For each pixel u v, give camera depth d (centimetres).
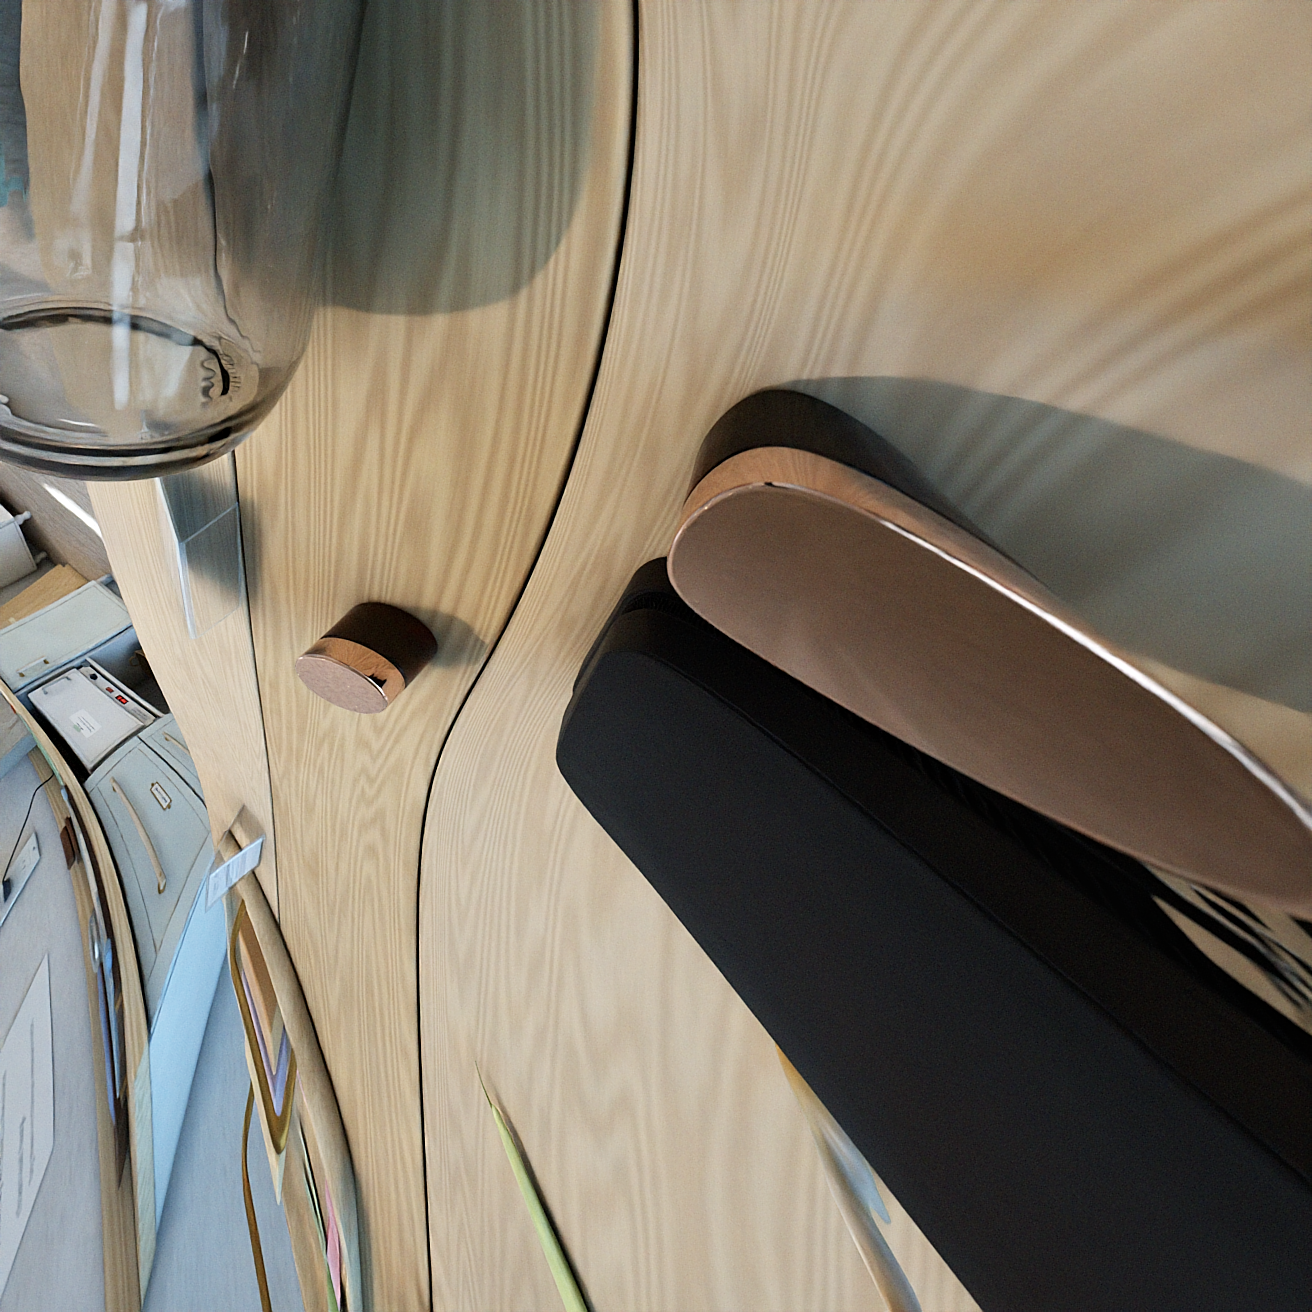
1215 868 9.7
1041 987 11.4
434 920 36.0
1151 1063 11.1
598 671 15.2
